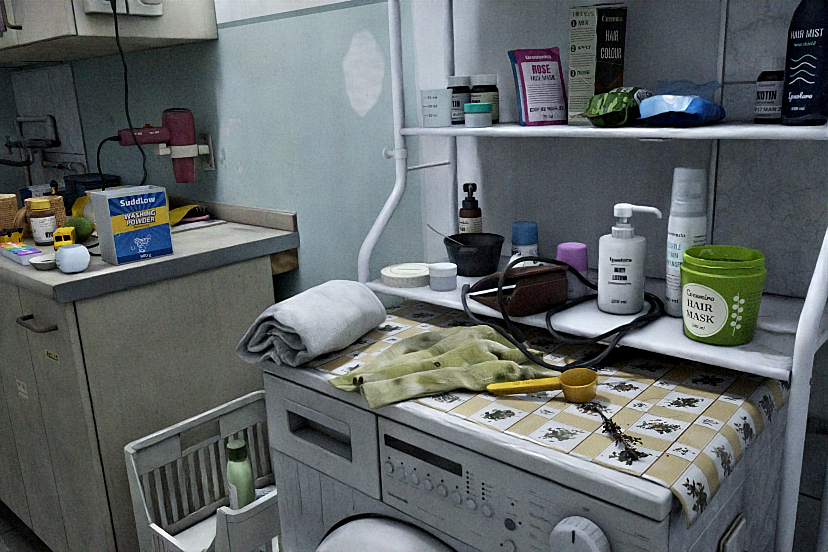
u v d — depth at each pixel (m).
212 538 1.525
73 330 1.380
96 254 1.561
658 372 0.879
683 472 0.652
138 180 2.259
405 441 0.829
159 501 1.503
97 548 1.545
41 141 2.543
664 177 1.096
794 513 0.776
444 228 1.426
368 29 1.446
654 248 1.133
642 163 1.115
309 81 1.603
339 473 0.934
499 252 1.180
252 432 1.668
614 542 0.658
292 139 1.689
